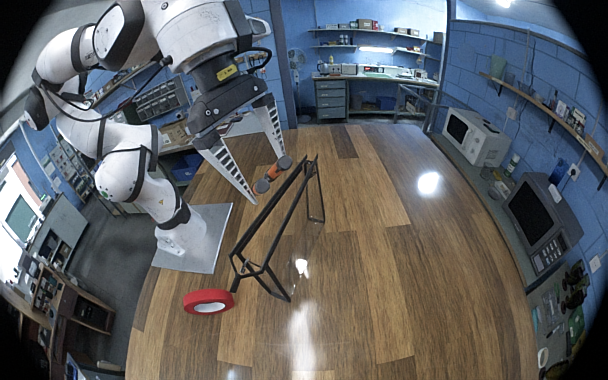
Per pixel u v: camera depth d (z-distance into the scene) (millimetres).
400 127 978
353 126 1013
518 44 328
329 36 2455
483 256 383
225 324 368
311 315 378
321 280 439
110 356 648
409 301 362
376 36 2352
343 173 720
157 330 335
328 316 372
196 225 535
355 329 341
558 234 230
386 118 3169
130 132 312
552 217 275
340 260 472
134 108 1256
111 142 289
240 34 130
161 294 418
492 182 771
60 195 1279
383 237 502
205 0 87
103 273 1323
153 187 365
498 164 828
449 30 960
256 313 389
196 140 167
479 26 584
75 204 2229
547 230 301
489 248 393
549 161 405
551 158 384
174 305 397
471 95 1052
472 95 1039
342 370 276
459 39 894
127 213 2064
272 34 1031
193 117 151
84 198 2483
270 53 179
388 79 2398
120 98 1214
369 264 452
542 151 454
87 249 1581
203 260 495
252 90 194
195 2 83
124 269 1392
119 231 1813
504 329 207
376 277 423
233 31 124
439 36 1841
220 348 322
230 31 121
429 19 1842
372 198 613
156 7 72
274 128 253
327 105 2840
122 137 299
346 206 601
